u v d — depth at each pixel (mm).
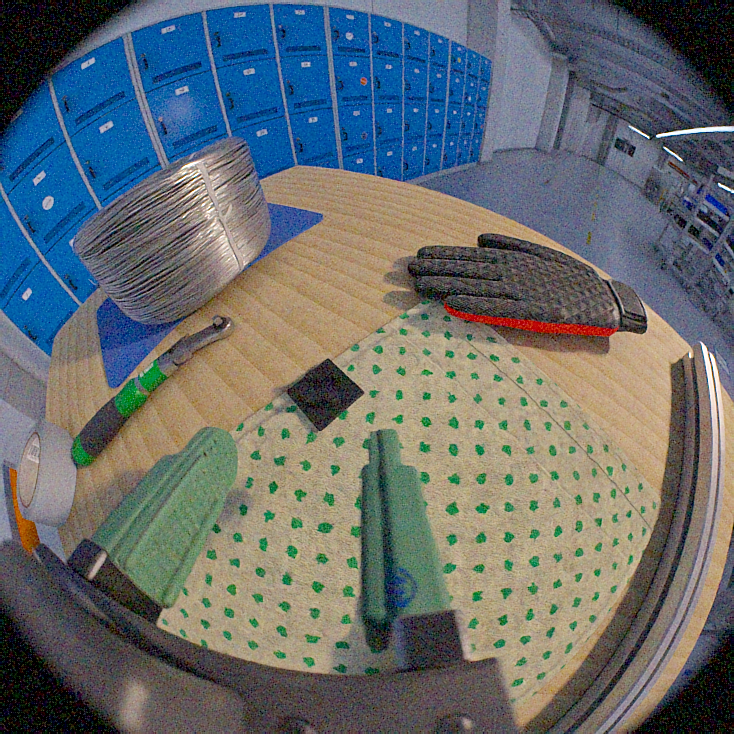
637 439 140
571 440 146
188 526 61
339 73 946
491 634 88
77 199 459
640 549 93
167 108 519
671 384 162
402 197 346
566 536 113
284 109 964
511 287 188
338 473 145
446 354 186
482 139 2679
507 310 175
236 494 137
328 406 163
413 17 897
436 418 161
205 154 134
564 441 146
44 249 424
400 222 298
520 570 107
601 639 65
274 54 618
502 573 108
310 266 252
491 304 180
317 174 443
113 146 449
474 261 220
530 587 100
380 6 691
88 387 185
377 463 75
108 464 142
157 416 167
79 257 112
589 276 186
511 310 174
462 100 1782
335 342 198
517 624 88
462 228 291
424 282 204
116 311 247
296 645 88
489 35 1147
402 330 199
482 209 328
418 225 293
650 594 67
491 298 185
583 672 52
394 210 319
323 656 85
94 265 121
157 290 168
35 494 75
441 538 123
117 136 429
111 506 123
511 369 178
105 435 141
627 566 90
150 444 154
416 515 55
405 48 966
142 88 333
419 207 324
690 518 80
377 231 286
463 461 146
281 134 1088
